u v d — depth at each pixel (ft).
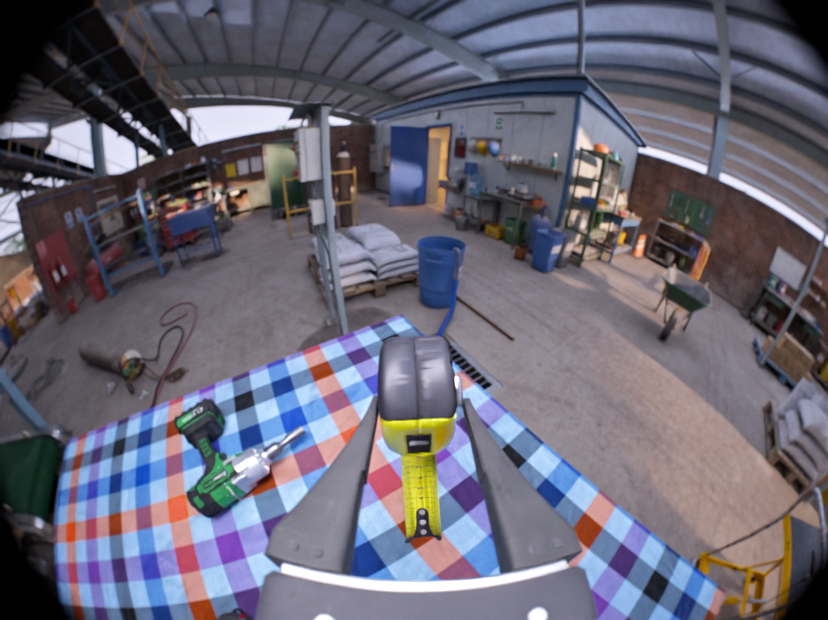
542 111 9.370
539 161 10.898
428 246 7.570
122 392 3.510
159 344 5.160
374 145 23.585
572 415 4.515
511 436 1.711
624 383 5.157
